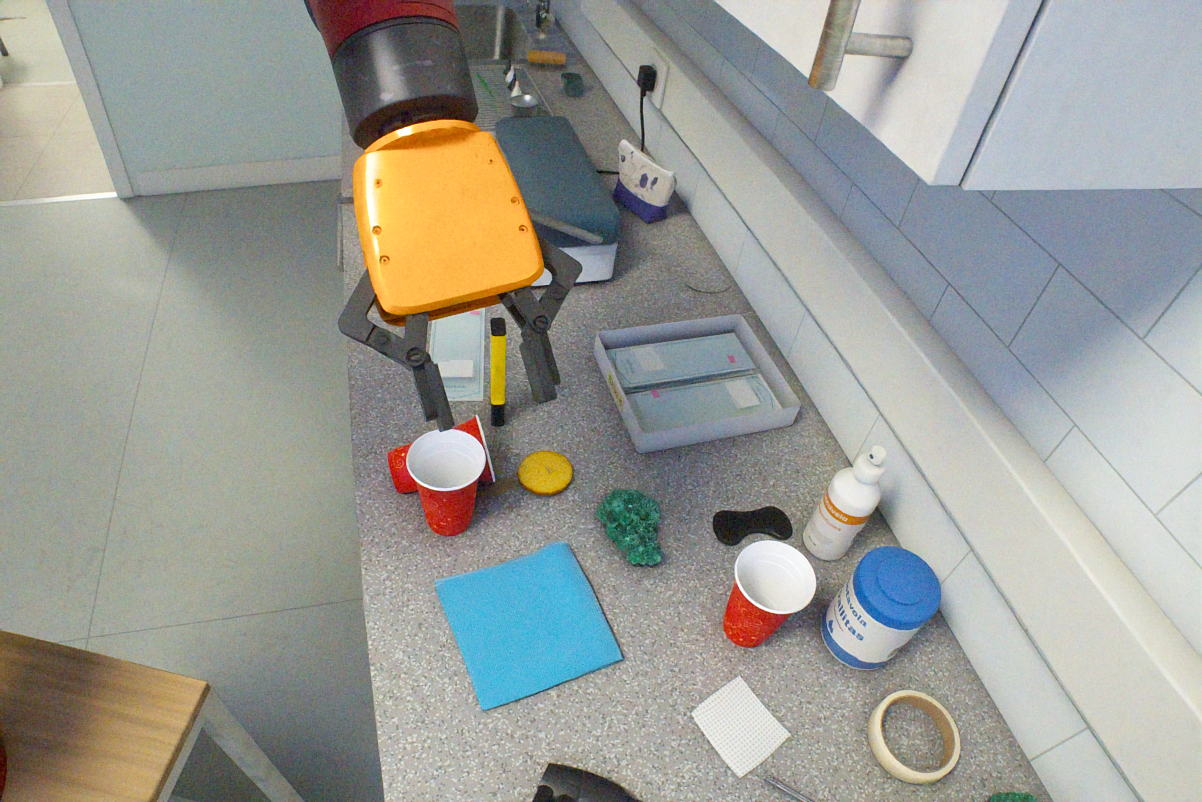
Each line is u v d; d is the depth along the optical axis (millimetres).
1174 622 512
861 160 832
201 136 2693
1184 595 502
